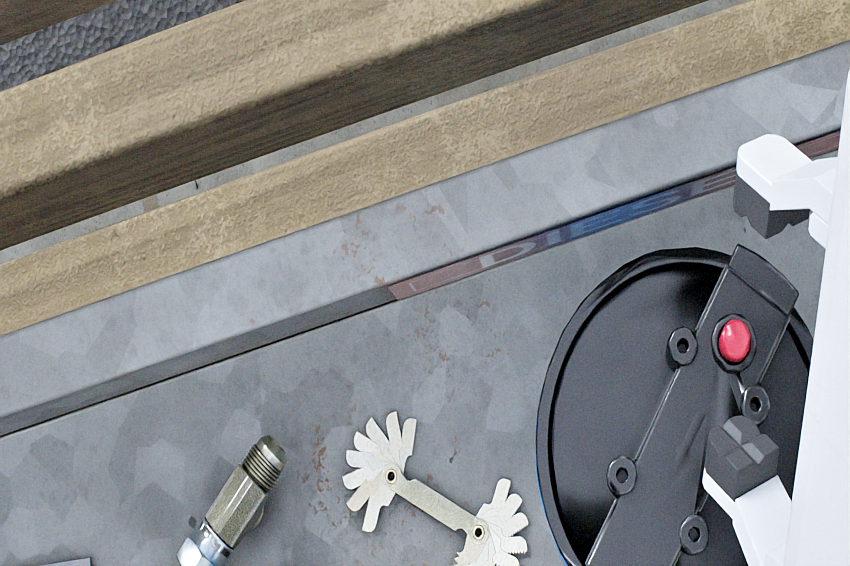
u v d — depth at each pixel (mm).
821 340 521
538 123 1128
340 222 738
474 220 732
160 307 742
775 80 725
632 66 1125
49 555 1009
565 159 731
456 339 996
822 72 723
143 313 743
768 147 552
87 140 853
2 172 856
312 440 999
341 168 1138
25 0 642
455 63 884
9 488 1014
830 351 518
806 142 723
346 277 736
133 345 742
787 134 722
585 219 732
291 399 1002
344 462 997
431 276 744
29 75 1823
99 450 1011
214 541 957
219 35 851
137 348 742
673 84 1122
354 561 991
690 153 726
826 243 522
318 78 845
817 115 722
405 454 992
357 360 1001
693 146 726
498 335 994
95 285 1148
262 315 738
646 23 1764
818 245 980
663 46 1124
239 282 740
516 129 1129
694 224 988
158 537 1003
